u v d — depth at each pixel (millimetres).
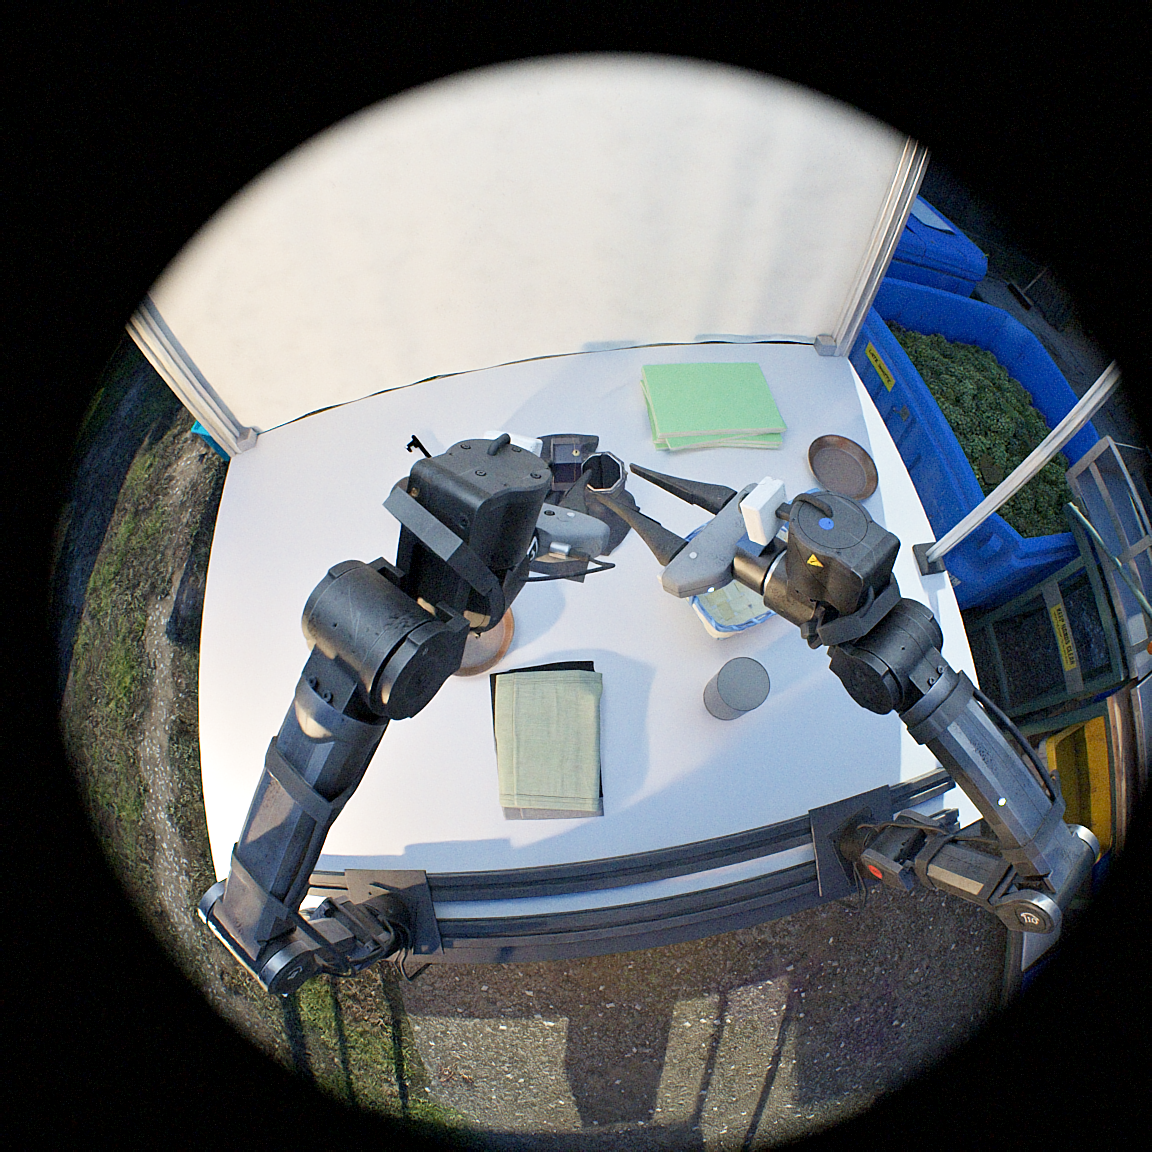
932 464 1220
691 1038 1244
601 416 916
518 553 284
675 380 879
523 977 1328
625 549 830
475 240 654
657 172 570
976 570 1256
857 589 300
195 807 1436
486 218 616
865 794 661
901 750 724
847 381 965
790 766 722
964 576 1286
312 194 454
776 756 728
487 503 235
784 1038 1222
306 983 1241
